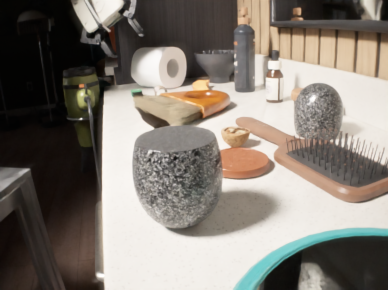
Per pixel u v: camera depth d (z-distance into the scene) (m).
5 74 3.831
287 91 0.683
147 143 0.219
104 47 0.668
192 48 0.909
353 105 0.487
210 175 0.214
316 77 0.574
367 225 0.229
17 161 2.531
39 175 2.256
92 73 0.768
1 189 0.543
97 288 1.215
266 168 0.323
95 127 0.814
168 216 0.217
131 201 0.285
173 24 0.874
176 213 0.214
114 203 0.282
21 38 3.745
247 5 0.829
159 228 0.244
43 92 4.043
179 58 0.785
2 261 1.348
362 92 0.462
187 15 0.875
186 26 0.884
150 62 0.747
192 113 0.482
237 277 0.191
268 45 0.757
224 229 0.239
